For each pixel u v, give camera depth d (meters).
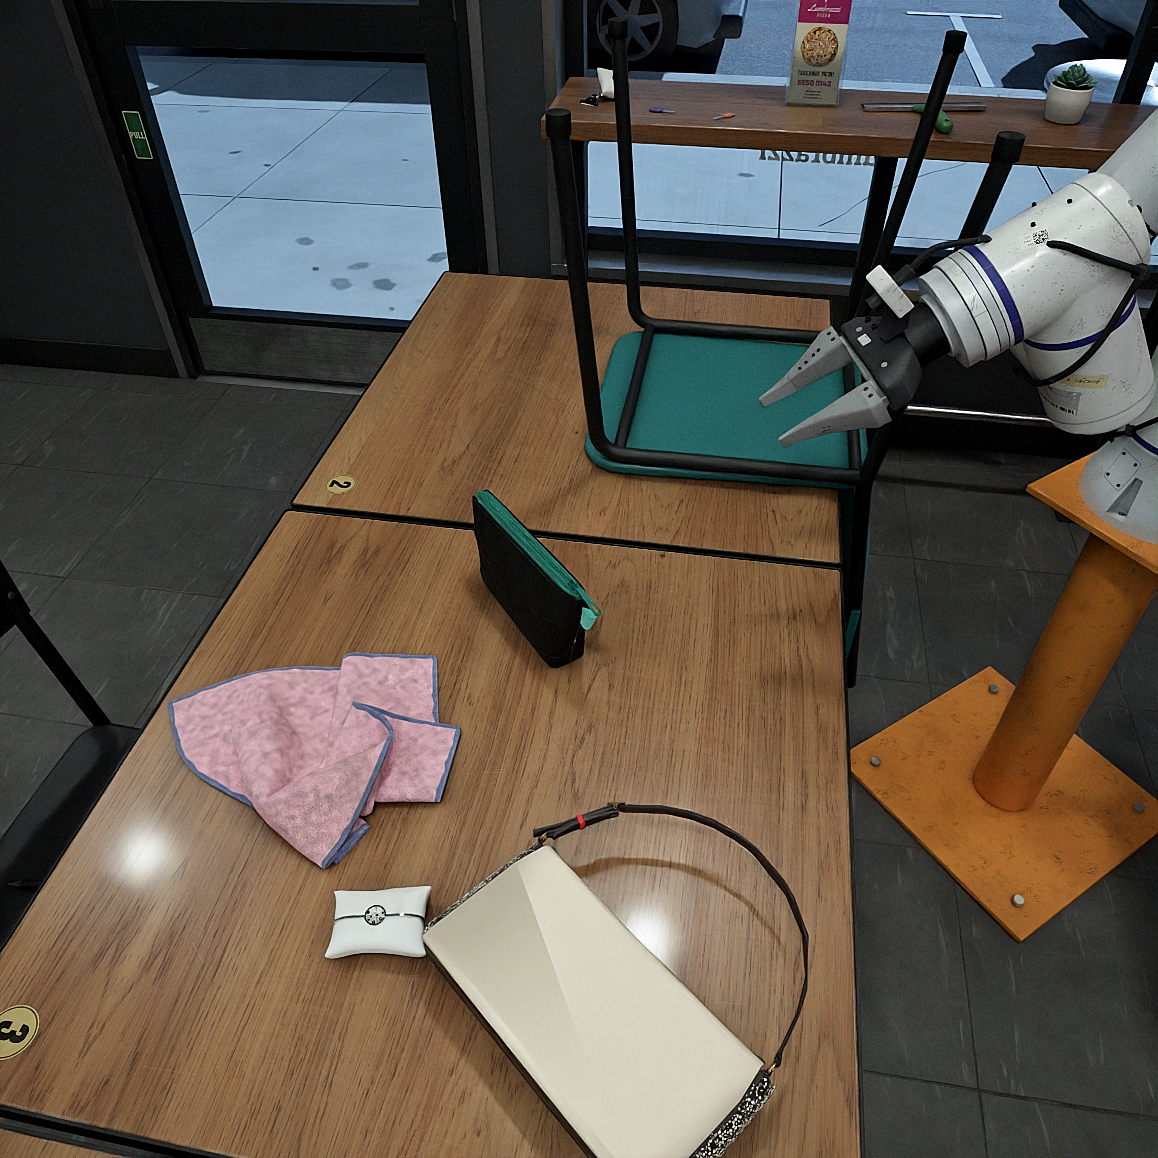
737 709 0.929
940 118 1.752
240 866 0.804
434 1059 0.686
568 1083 0.622
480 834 0.827
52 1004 0.716
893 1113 1.317
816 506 1.169
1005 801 1.655
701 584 1.065
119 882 0.793
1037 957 1.483
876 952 1.494
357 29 2.089
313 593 1.058
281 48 2.145
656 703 0.936
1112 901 1.553
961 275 0.785
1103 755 1.774
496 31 2.024
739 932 0.757
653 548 1.111
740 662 0.976
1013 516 2.313
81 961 0.742
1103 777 1.722
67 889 0.788
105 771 1.222
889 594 2.109
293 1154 0.639
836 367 0.891
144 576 2.173
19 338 2.836
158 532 2.292
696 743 0.899
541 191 2.253
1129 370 0.831
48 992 0.723
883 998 1.439
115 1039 0.697
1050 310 0.781
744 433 1.259
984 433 2.485
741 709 0.929
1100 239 0.748
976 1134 1.295
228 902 0.779
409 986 0.726
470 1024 0.705
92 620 2.066
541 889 0.727
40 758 1.788
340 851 0.808
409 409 1.342
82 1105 0.662
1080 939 1.504
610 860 0.807
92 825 0.835
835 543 1.116
